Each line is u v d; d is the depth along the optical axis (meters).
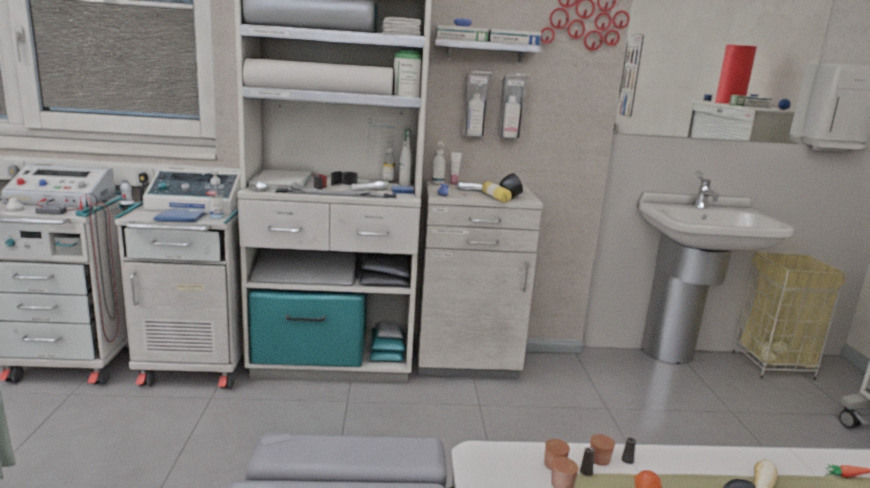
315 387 2.769
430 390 2.808
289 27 2.376
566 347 3.248
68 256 2.456
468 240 2.649
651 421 2.678
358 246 2.577
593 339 3.343
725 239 2.720
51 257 2.451
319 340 2.707
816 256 3.264
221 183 2.652
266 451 1.218
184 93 2.970
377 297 3.087
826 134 2.937
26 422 2.385
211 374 2.819
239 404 2.599
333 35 2.372
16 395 2.557
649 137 3.019
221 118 2.811
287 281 2.639
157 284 2.507
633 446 1.241
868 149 3.098
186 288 2.518
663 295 3.170
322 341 2.709
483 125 2.838
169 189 2.593
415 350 3.180
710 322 3.351
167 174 2.668
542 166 2.961
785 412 2.823
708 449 1.320
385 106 2.802
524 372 3.028
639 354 3.303
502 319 2.792
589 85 2.855
